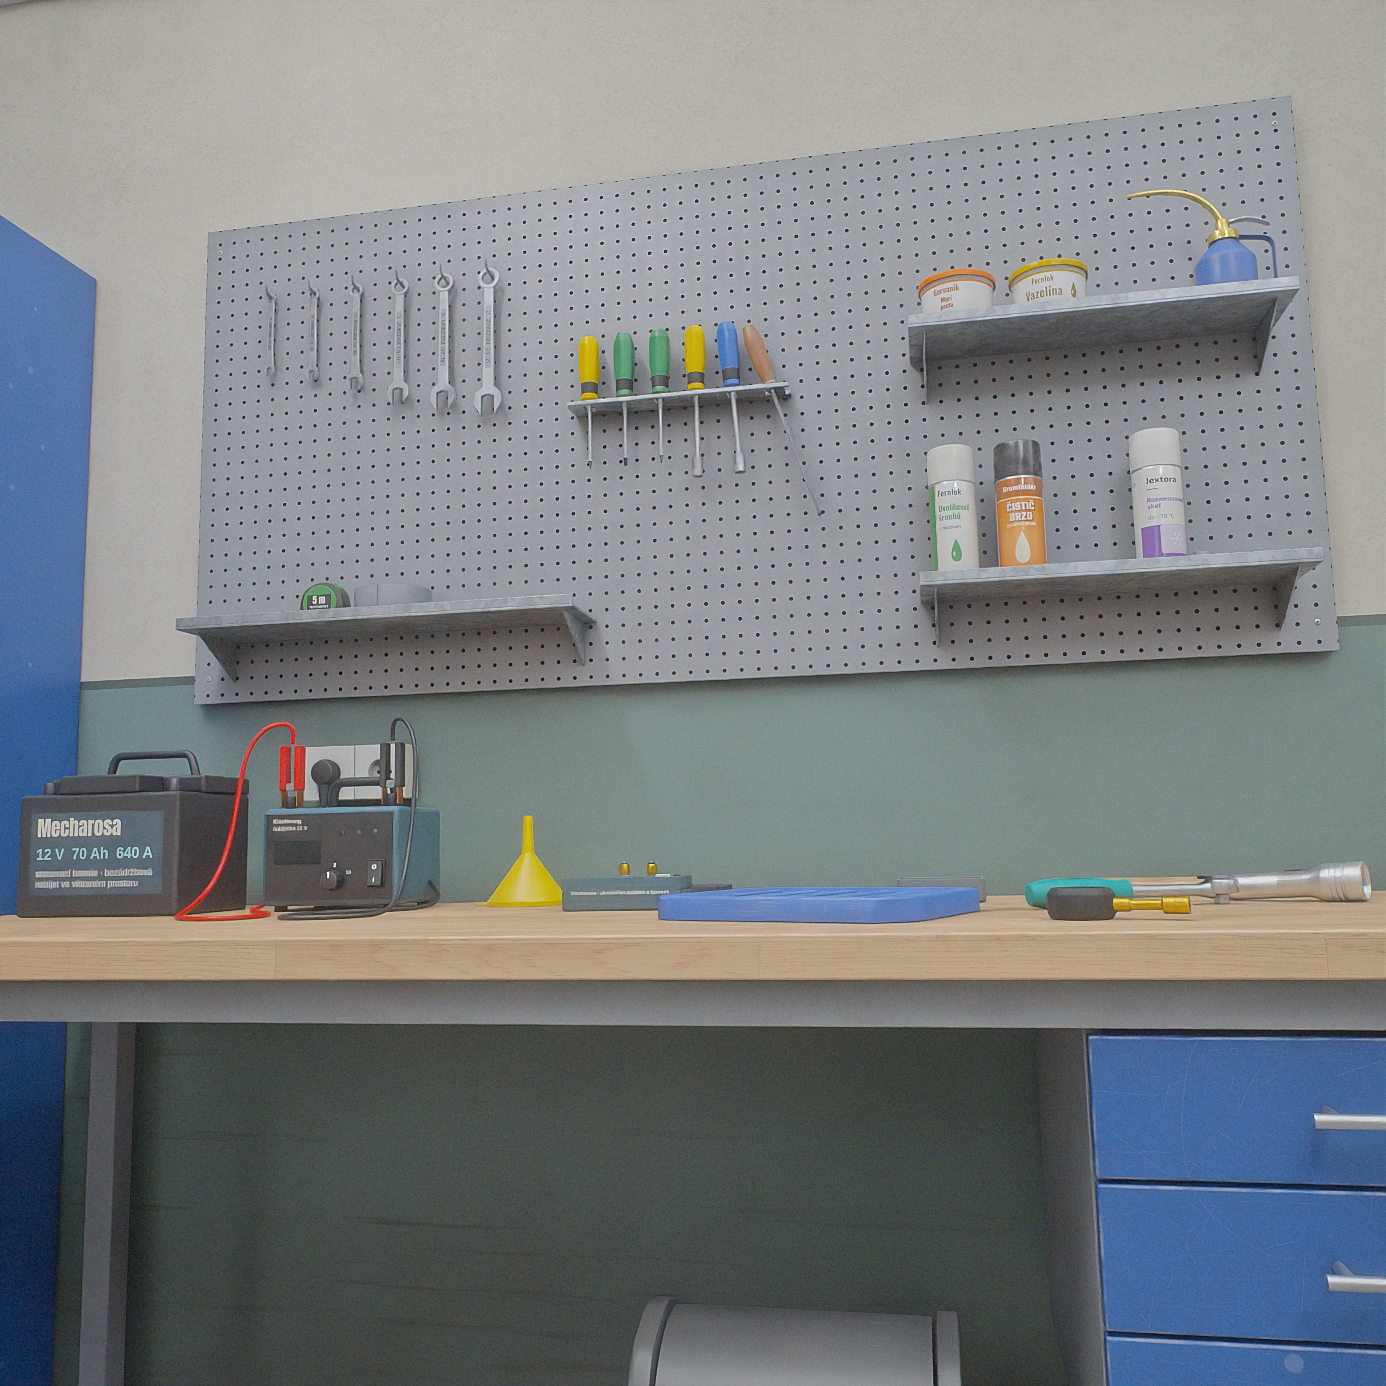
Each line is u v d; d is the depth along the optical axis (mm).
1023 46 1850
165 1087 1919
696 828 1806
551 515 1883
